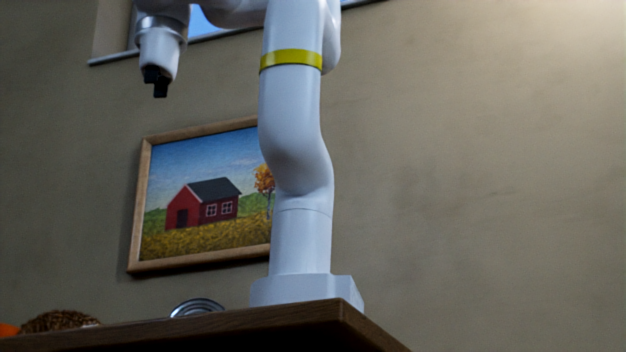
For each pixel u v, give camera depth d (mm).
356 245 2306
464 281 2170
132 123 2708
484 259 2170
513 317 2099
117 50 2964
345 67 2494
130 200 2617
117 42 2969
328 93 2487
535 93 2261
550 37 2296
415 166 2317
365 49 2489
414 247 2246
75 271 2606
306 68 1496
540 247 2129
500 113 2278
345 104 2455
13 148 2850
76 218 2668
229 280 2409
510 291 2122
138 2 1687
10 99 2924
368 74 2459
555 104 2232
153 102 2705
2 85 2958
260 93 1503
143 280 2510
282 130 1464
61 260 2638
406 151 2340
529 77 2281
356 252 2299
